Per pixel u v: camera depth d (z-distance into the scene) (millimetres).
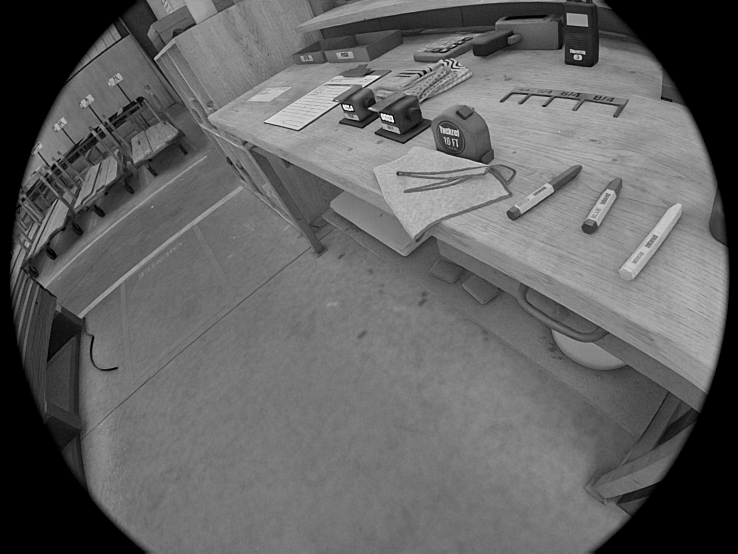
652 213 278
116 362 1848
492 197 363
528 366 1068
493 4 763
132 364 1781
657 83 411
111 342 2007
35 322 1734
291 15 1320
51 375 2044
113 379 1754
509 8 739
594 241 283
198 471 1206
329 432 1153
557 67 532
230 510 1065
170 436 1361
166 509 1129
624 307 235
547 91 479
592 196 317
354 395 1216
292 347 1467
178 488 1179
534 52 607
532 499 819
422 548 828
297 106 847
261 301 1745
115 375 1771
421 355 1230
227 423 1315
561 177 334
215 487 1140
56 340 2101
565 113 429
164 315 1981
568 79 492
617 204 300
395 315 1390
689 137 320
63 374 1988
